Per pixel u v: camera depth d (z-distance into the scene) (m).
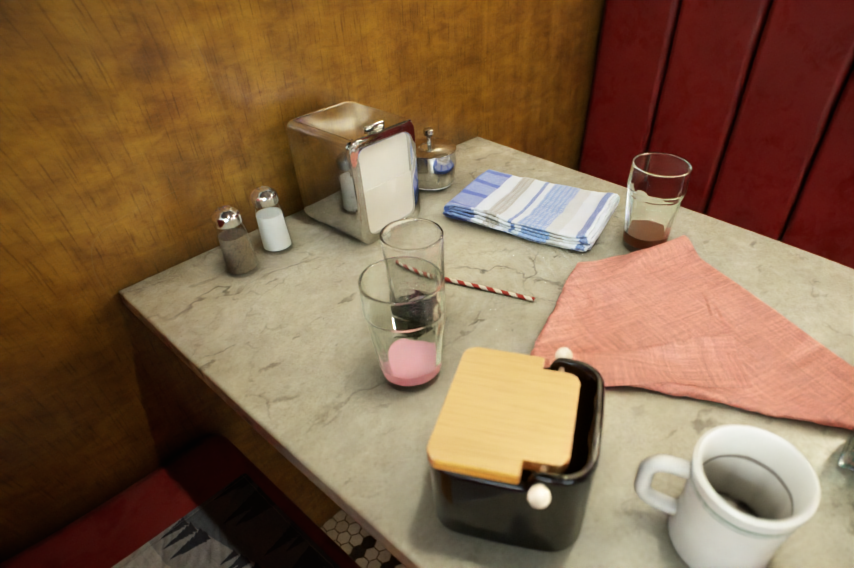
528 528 0.388
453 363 0.572
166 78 0.594
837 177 1.042
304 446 0.486
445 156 0.829
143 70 0.575
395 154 0.717
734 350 0.592
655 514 0.445
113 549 0.695
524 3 0.990
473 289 0.673
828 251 1.115
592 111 1.309
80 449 0.704
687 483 0.392
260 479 0.789
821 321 0.645
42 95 0.531
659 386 0.543
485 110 1.041
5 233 0.552
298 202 0.806
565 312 0.630
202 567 0.680
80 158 0.567
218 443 0.833
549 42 1.100
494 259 0.726
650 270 0.712
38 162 0.546
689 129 1.183
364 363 0.568
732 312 0.649
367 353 0.580
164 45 0.580
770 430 0.515
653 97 1.204
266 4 0.641
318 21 0.702
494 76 1.018
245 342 0.587
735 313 0.648
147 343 0.714
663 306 0.654
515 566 0.408
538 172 0.935
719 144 1.160
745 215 1.192
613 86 1.247
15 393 0.621
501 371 0.422
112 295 0.651
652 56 1.160
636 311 0.646
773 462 0.400
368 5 0.748
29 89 0.524
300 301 0.644
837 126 1.003
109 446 0.734
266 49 0.666
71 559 0.686
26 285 0.581
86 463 0.719
